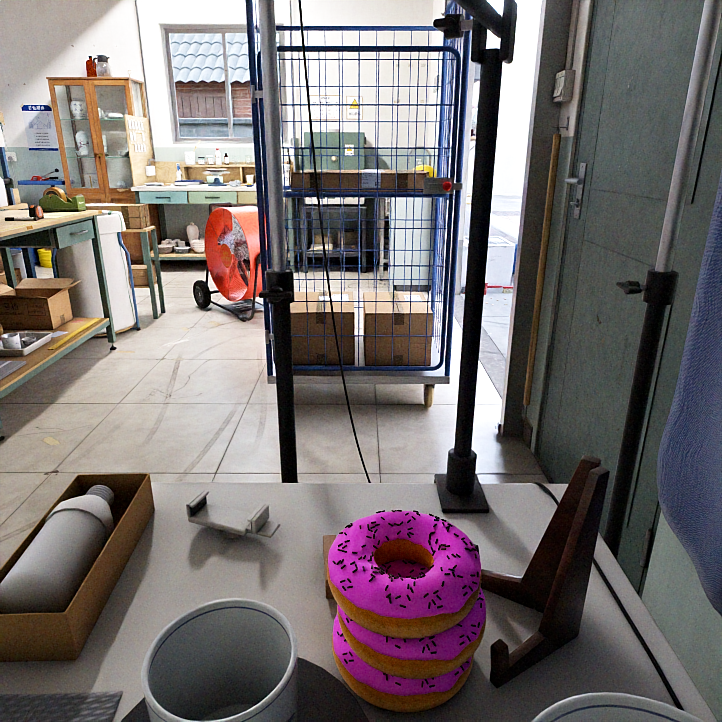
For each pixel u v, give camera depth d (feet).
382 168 18.823
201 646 1.018
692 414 2.023
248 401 8.638
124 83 16.855
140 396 8.800
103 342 11.301
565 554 1.322
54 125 18.396
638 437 2.676
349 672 1.252
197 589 1.601
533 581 1.503
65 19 17.345
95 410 8.323
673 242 2.364
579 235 5.731
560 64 6.008
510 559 1.721
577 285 5.781
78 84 16.870
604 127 5.125
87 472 6.707
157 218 19.221
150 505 1.911
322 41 17.528
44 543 1.501
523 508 1.968
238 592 1.590
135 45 17.584
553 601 1.343
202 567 1.686
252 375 9.636
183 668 0.999
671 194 2.318
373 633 1.178
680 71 3.907
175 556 1.732
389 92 18.021
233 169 18.764
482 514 1.935
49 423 7.920
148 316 13.100
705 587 1.798
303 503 1.995
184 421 7.983
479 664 1.367
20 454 7.105
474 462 1.978
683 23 3.872
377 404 8.540
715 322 1.901
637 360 2.577
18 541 5.516
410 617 1.092
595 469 1.285
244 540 1.804
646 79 4.373
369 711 1.252
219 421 7.984
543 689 1.304
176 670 0.984
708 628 3.532
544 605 1.507
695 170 3.729
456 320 12.832
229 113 18.451
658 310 2.457
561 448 6.230
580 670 1.352
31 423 7.919
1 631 1.338
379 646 1.161
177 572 1.666
